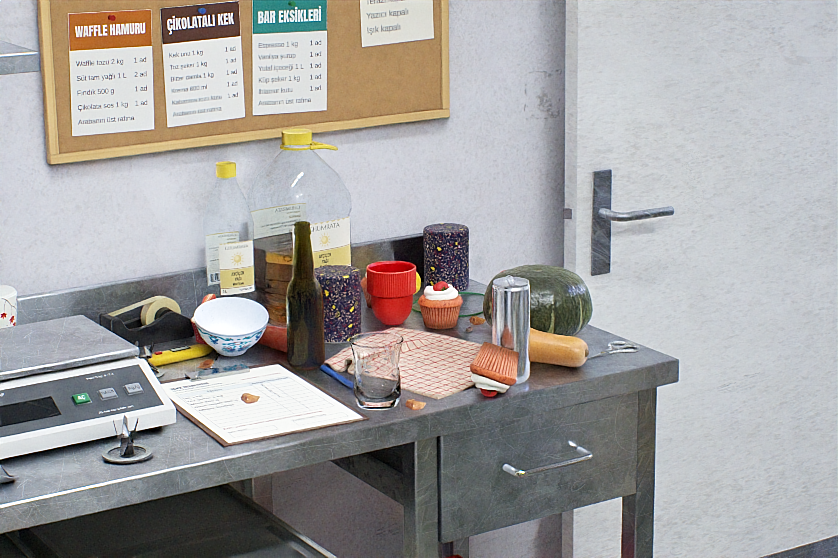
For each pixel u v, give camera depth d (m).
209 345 2.972
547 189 3.482
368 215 3.279
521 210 3.460
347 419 2.594
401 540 3.475
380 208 3.289
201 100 3.034
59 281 2.986
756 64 3.476
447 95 3.290
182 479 2.432
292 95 3.124
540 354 2.820
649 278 3.452
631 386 2.824
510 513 2.782
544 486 2.807
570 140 3.312
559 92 3.448
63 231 2.971
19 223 2.927
